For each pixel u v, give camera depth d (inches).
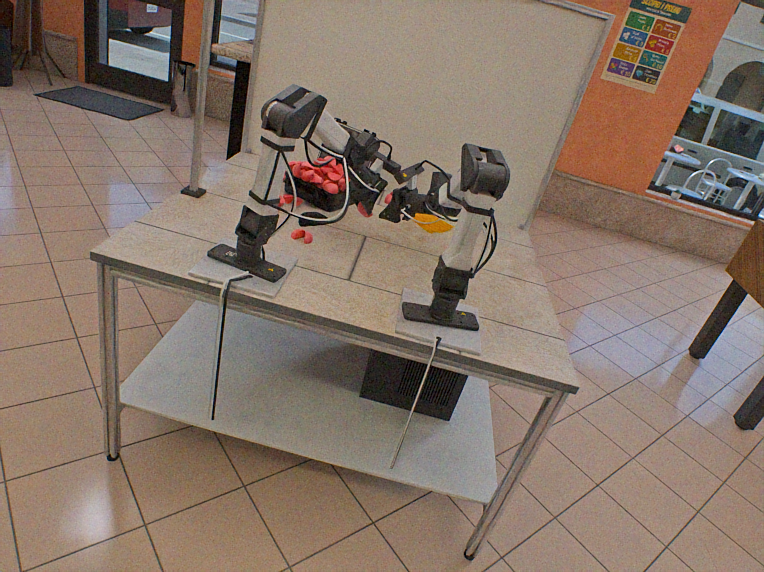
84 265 95.11
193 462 64.78
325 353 75.90
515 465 54.20
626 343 121.05
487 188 45.19
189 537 56.32
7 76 170.83
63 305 84.10
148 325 85.22
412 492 69.16
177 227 55.65
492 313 56.29
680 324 138.14
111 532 54.55
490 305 57.78
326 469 69.00
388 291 54.88
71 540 52.73
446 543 63.62
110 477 60.06
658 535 72.66
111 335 52.65
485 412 73.18
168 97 197.05
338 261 57.97
